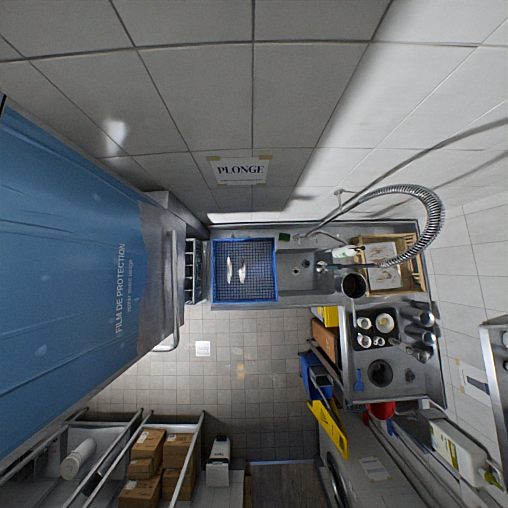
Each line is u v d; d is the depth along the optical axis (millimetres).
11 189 175
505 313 665
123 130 326
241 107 292
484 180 557
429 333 936
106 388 1780
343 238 1127
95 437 1516
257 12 175
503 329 584
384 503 979
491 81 244
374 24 185
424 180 559
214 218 957
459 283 830
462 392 815
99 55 204
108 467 1330
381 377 1027
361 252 1025
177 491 1062
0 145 166
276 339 1858
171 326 553
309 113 307
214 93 264
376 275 1075
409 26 186
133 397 1767
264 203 761
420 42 201
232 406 1754
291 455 1678
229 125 330
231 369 1812
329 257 1155
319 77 244
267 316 1895
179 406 1755
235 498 1361
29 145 190
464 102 279
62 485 1437
